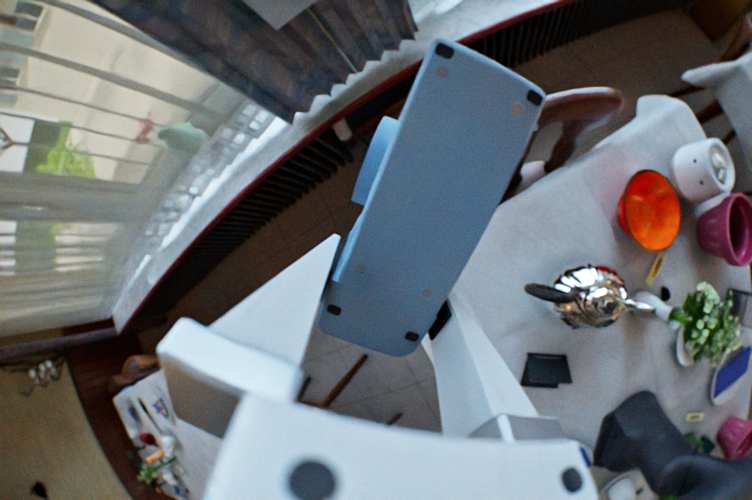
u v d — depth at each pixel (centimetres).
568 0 46.0
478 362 8.3
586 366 40.6
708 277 28.2
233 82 51.4
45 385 113.1
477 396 7.3
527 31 69.3
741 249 18.7
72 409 129.4
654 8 48.2
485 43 72.1
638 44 73.2
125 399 121.8
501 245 46.9
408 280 10.4
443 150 8.3
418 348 128.6
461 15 59.3
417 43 64.7
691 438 23.9
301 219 149.3
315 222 146.1
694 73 33.1
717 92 28.2
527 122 7.5
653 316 29.6
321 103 76.0
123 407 127.6
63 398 125.9
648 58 72.3
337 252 11.6
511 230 46.1
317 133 78.0
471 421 6.9
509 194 71.9
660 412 26.9
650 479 17.9
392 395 133.9
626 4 50.9
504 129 7.8
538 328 44.6
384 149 11.8
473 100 7.5
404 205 9.2
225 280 173.3
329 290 11.0
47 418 98.0
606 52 83.9
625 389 36.6
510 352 46.5
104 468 123.6
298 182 115.2
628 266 37.5
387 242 9.9
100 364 183.6
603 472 36.1
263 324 6.2
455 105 7.7
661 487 14.8
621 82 83.6
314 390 150.9
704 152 19.9
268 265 158.6
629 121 85.2
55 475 70.6
